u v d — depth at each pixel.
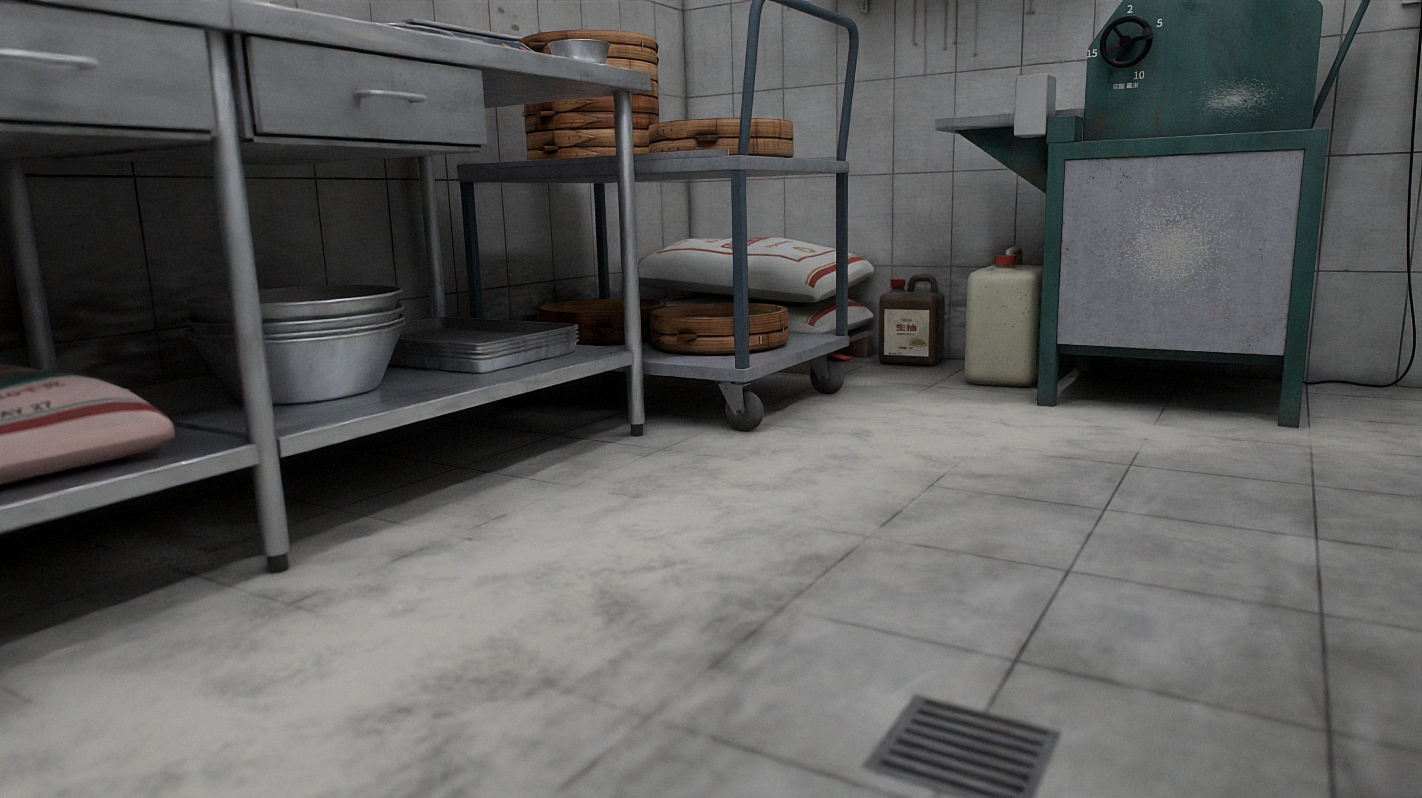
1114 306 2.217
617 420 2.313
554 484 1.793
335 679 1.062
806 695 1.005
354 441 2.170
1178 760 0.874
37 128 1.067
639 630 1.168
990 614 1.188
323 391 1.609
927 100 2.964
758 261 2.881
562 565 1.381
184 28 1.179
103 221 1.773
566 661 1.089
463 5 2.483
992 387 2.593
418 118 1.502
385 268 2.335
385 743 0.935
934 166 2.991
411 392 1.688
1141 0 2.152
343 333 1.577
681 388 2.693
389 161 2.320
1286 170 1.992
